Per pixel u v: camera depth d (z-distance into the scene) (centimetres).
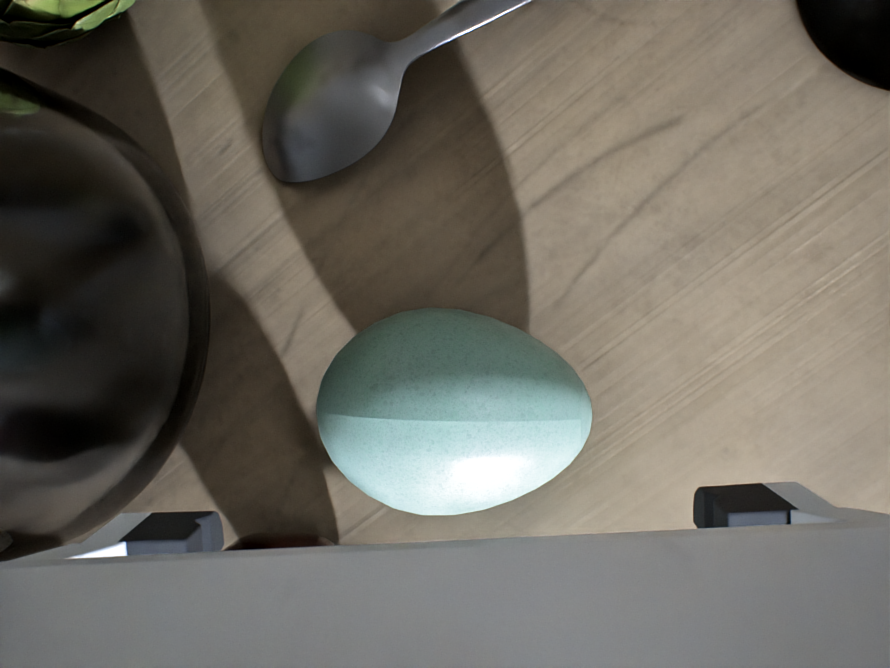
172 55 32.3
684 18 26.8
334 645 6.2
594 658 5.8
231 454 31.0
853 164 25.2
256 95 31.2
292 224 30.6
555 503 27.4
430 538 28.6
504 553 7.8
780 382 25.5
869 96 25.1
